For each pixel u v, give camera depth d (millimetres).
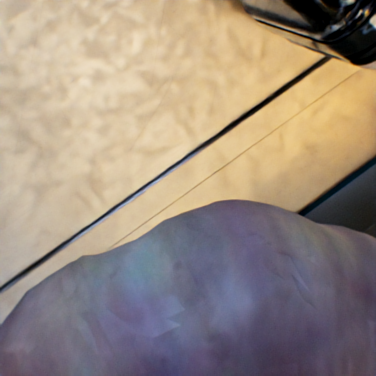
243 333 74
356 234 92
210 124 368
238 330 74
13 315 85
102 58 341
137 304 78
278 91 375
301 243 82
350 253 86
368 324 79
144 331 76
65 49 334
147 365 74
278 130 382
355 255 86
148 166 365
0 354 82
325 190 403
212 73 360
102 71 342
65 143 348
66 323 78
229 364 73
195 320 76
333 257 83
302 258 80
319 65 375
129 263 82
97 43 338
